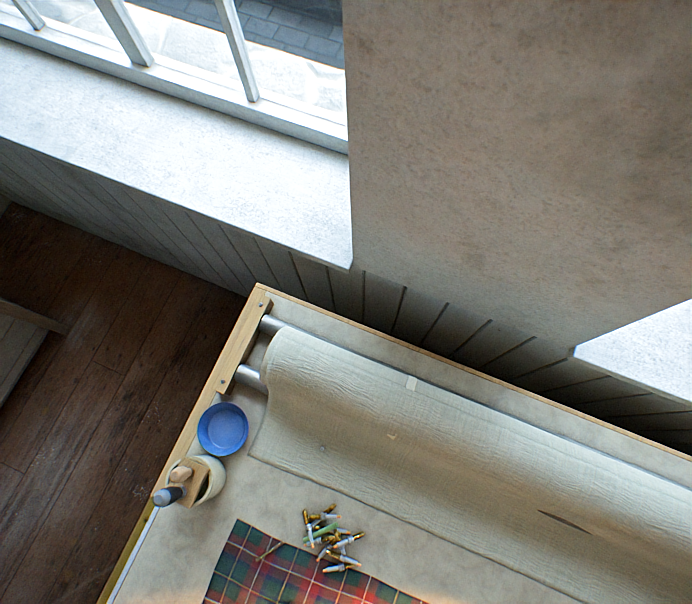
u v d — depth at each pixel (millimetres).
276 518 947
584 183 503
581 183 505
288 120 1089
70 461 1832
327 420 955
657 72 356
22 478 1818
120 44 1106
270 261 1327
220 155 1135
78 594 1686
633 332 973
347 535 933
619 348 963
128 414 1883
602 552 901
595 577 897
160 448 1839
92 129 1171
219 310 2013
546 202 561
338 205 1084
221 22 898
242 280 1732
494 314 988
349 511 947
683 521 777
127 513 1767
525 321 952
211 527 944
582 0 329
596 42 353
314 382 873
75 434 1864
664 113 385
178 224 1359
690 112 375
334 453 981
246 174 1116
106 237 2074
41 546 1739
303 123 1085
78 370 1946
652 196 479
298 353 886
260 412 1014
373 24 422
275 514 949
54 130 1173
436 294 1021
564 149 469
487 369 1468
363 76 489
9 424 1883
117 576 924
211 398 1026
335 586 904
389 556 920
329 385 868
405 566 913
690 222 491
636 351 960
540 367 1230
